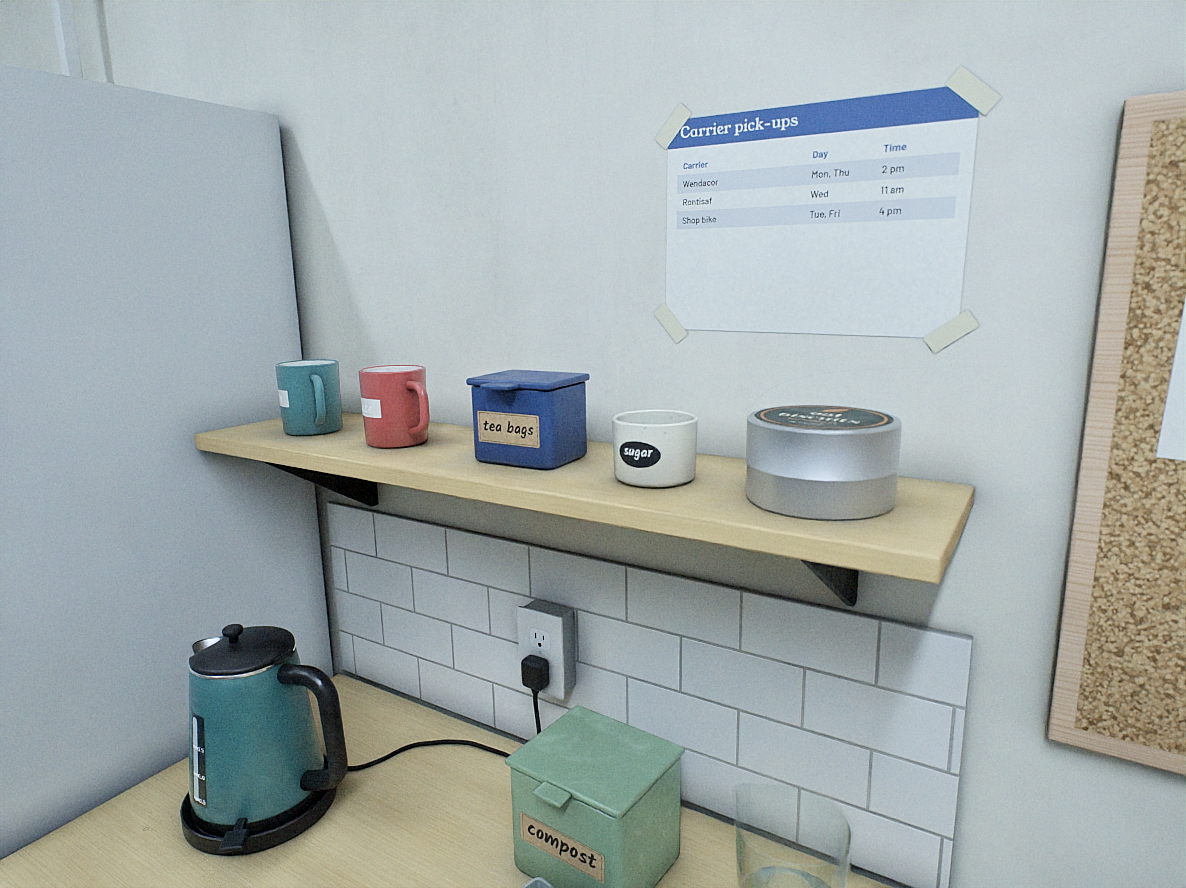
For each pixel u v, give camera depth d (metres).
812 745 0.846
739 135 0.771
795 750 0.859
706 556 0.884
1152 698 0.654
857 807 0.831
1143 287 0.604
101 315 0.933
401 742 1.089
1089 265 0.636
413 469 0.812
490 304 0.985
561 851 0.797
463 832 0.910
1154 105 0.580
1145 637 0.648
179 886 0.837
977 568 0.728
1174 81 0.586
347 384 1.163
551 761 0.818
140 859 0.877
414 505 1.134
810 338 0.772
